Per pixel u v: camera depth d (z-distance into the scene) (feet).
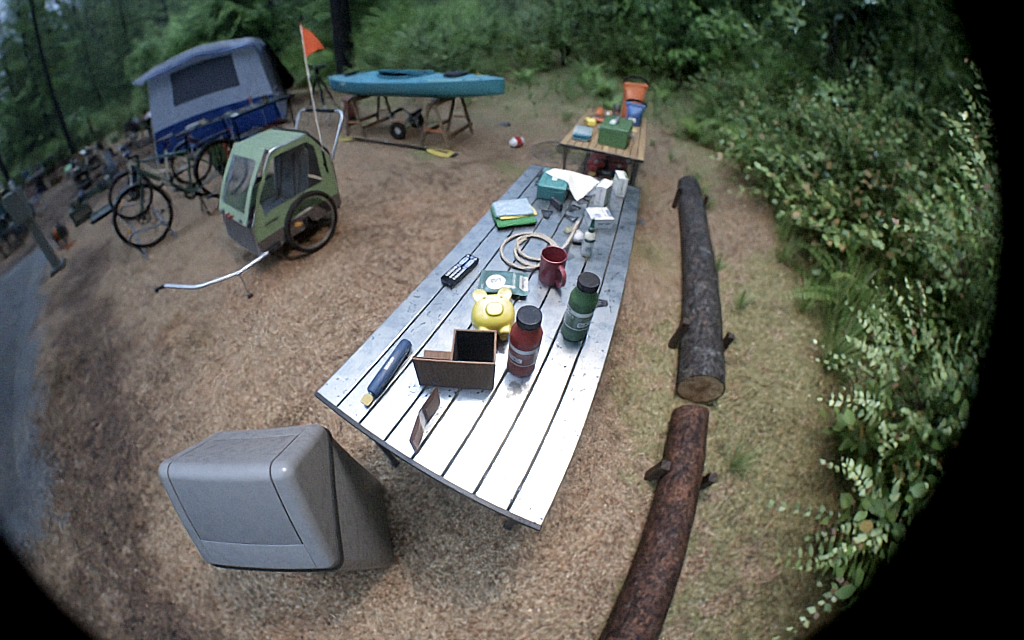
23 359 3.931
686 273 5.712
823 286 3.756
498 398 2.271
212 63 16.264
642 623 1.407
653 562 1.980
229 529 1.311
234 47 16.095
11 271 7.366
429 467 1.851
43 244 6.829
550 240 3.803
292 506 1.436
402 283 6.843
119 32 39.464
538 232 3.994
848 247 3.723
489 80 11.267
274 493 1.432
